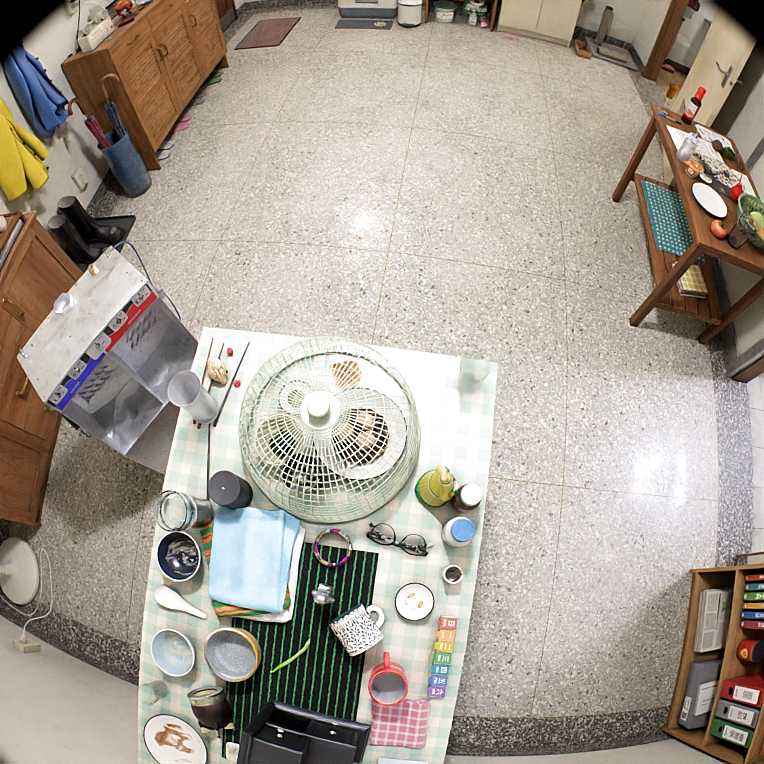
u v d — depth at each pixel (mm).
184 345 1550
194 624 969
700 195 1406
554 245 2157
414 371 1149
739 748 1009
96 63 1478
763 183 1515
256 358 1160
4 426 1444
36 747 687
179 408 1555
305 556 1019
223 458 1086
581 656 1613
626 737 1483
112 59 1482
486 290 2073
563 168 2332
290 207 2219
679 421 1897
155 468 1644
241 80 2621
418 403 1126
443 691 912
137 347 1483
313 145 2363
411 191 2247
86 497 1791
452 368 1152
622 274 2119
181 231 2192
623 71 2777
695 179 1443
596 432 1883
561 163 2344
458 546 970
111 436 1451
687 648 1539
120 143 1886
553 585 1704
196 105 2540
